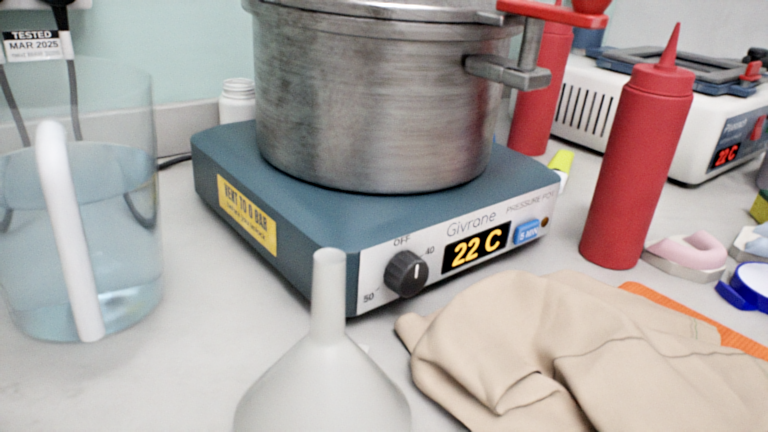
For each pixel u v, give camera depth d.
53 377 0.321
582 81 0.723
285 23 0.354
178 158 0.595
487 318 0.367
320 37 0.354
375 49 0.350
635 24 1.084
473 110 0.398
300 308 0.398
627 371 0.314
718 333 0.395
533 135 0.705
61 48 0.491
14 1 0.467
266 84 0.403
